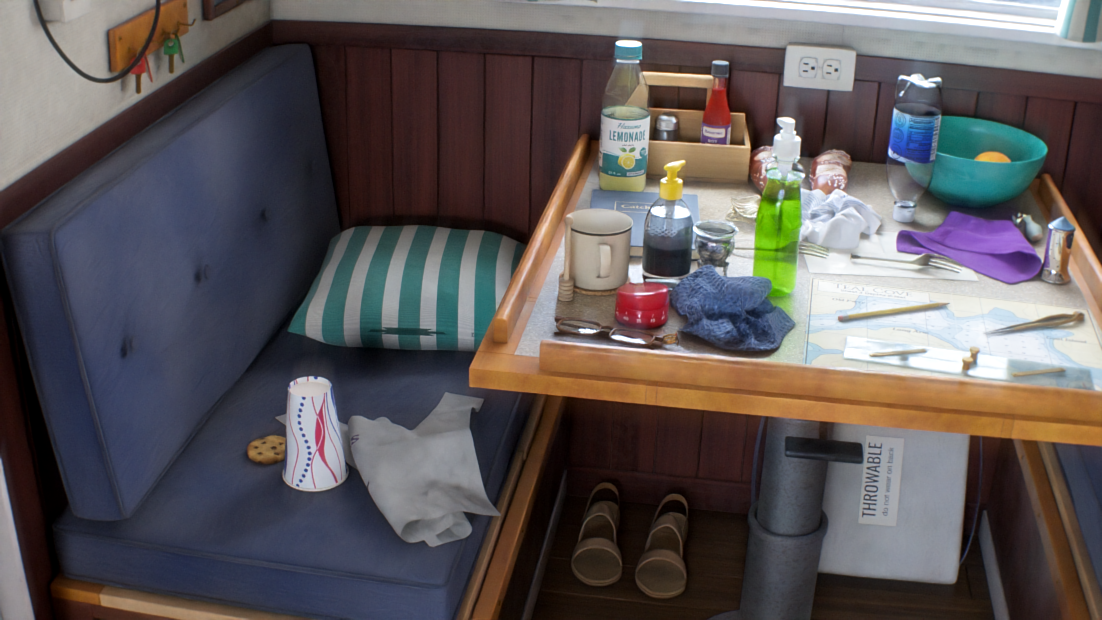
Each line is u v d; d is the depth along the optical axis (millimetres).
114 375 1590
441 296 2049
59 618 1682
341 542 1627
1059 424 1399
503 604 1953
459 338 2049
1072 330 1617
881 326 1615
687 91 2235
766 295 1620
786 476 1930
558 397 2224
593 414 2525
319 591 1599
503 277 2127
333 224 2372
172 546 1617
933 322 1630
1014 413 1417
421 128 2344
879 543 2325
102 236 1557
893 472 2327
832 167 2037
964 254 1825
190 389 1789
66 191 1588
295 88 2199
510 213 2383
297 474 1710
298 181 2187
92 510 1608
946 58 2134
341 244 2222
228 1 2066
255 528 1645
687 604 2290
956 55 2128
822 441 1482
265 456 1773
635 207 1926
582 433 2546
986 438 2407
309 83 2265
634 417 2513
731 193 2046
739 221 1935
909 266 1793
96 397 1548
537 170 2340
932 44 2128
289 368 2055
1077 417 1405
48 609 1669
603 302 1663
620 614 2262
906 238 1873
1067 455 1938
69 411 1550
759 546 1995
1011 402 1412
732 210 1945
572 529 2497
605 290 1685
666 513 2516
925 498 2317
